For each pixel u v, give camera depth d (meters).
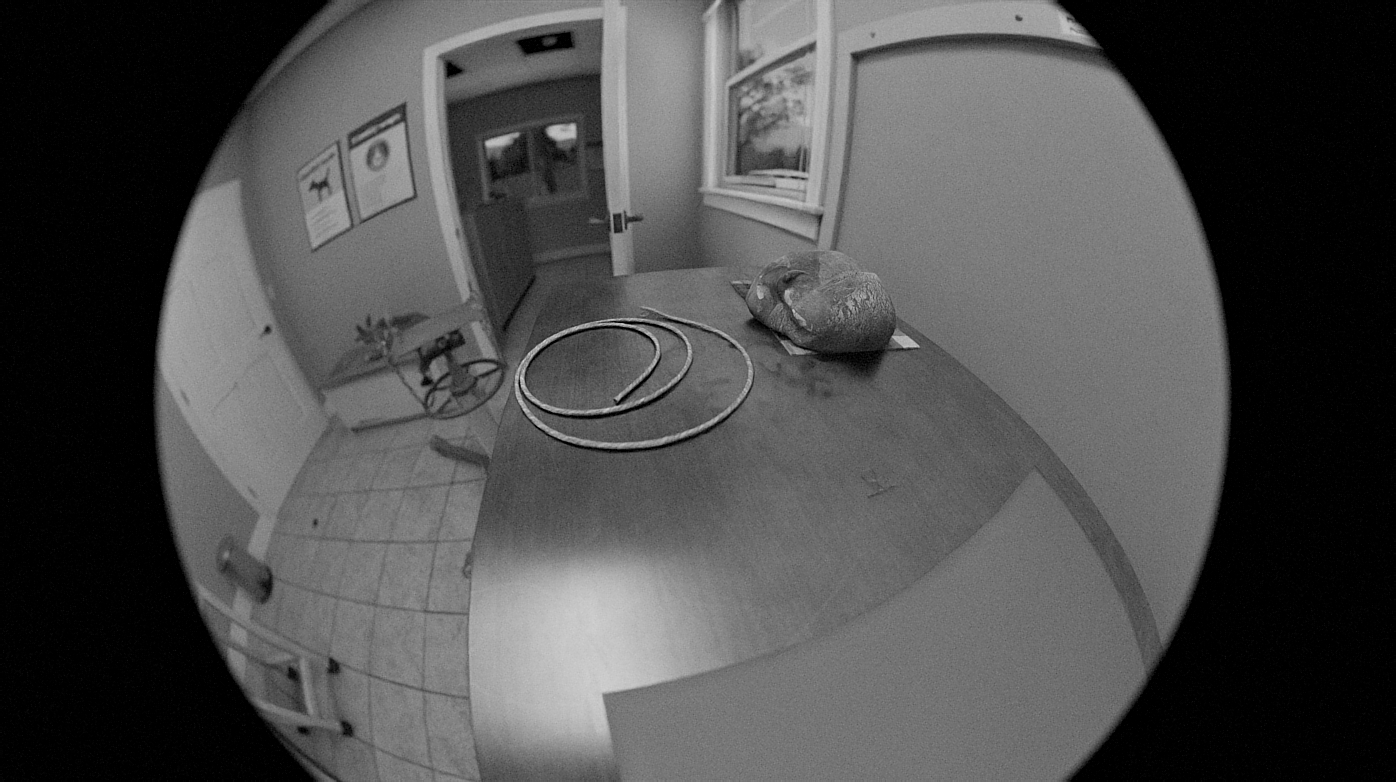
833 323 0.293
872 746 0.067
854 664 0.106
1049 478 0.176
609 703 0.095
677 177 1.398
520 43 1.294
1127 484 0.105
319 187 0.599
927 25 0.146
